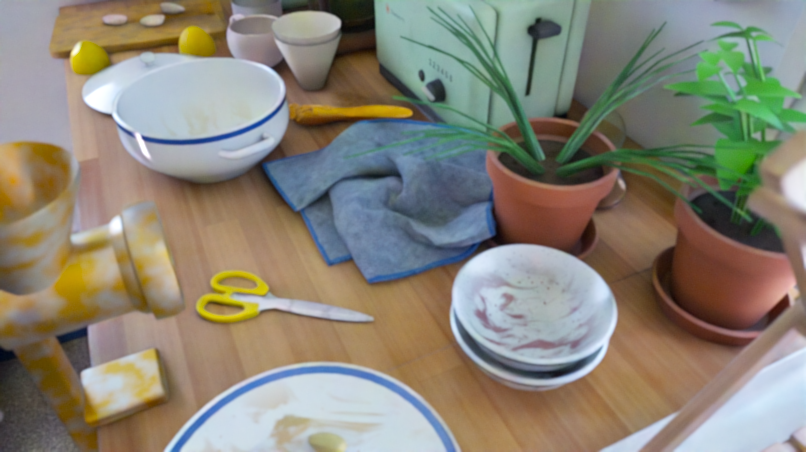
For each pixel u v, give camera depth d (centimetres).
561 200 50.7
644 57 72.1
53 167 37.1
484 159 70.9
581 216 53.8
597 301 46.8
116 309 38.8
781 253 46.5
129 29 100.0
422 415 42.6
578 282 48.8
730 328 51.6
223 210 65.4
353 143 68.3
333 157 66.3
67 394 43.4
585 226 57.0
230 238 61.9
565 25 67.6
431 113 78.4
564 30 68.0
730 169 39.9
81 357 152.1
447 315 54.0
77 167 35.0
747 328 52.4
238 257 59.7
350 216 58.5
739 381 35.1
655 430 43.4
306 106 78.1
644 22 70.6
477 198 61.9
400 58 80.7
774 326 34.4
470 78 66.5
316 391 44.5
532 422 45.8
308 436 42.5
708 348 51.4
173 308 39.7
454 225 60.2
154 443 44.2
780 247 47.2
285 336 52.0
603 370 49.6
